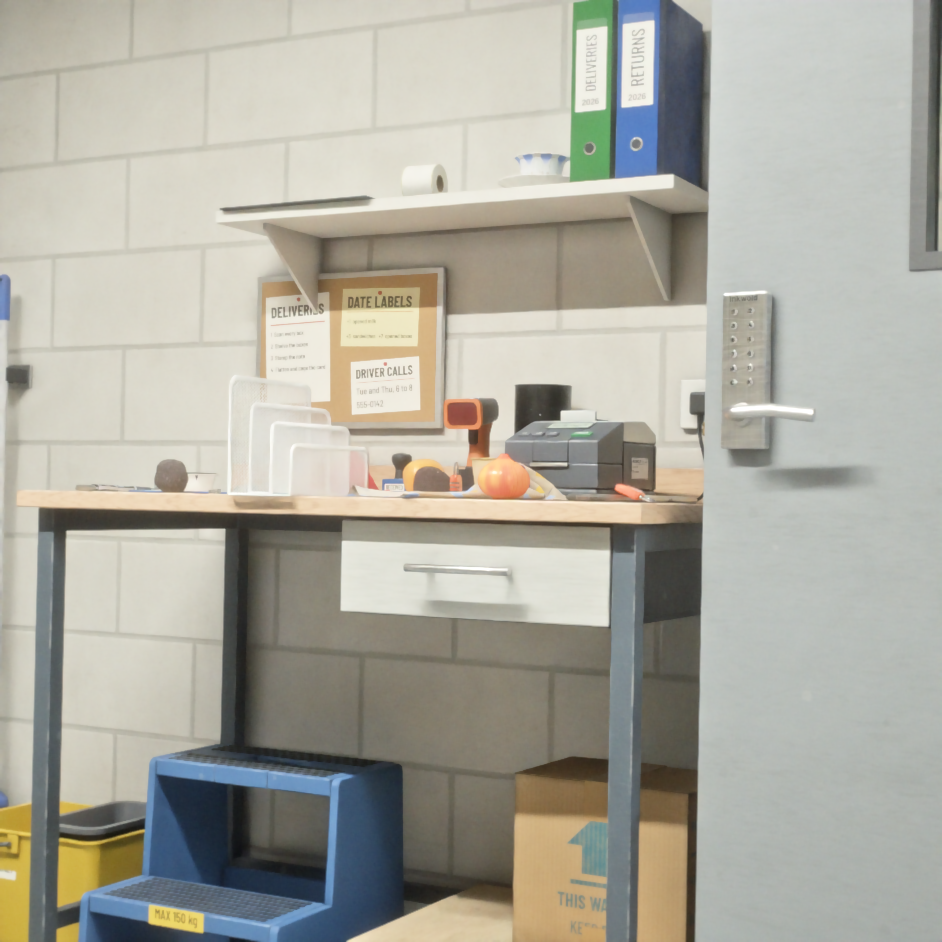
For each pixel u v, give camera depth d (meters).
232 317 3.235
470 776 2.958
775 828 2.133
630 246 2.832
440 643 2.994
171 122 3.319
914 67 2.048
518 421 2.784
